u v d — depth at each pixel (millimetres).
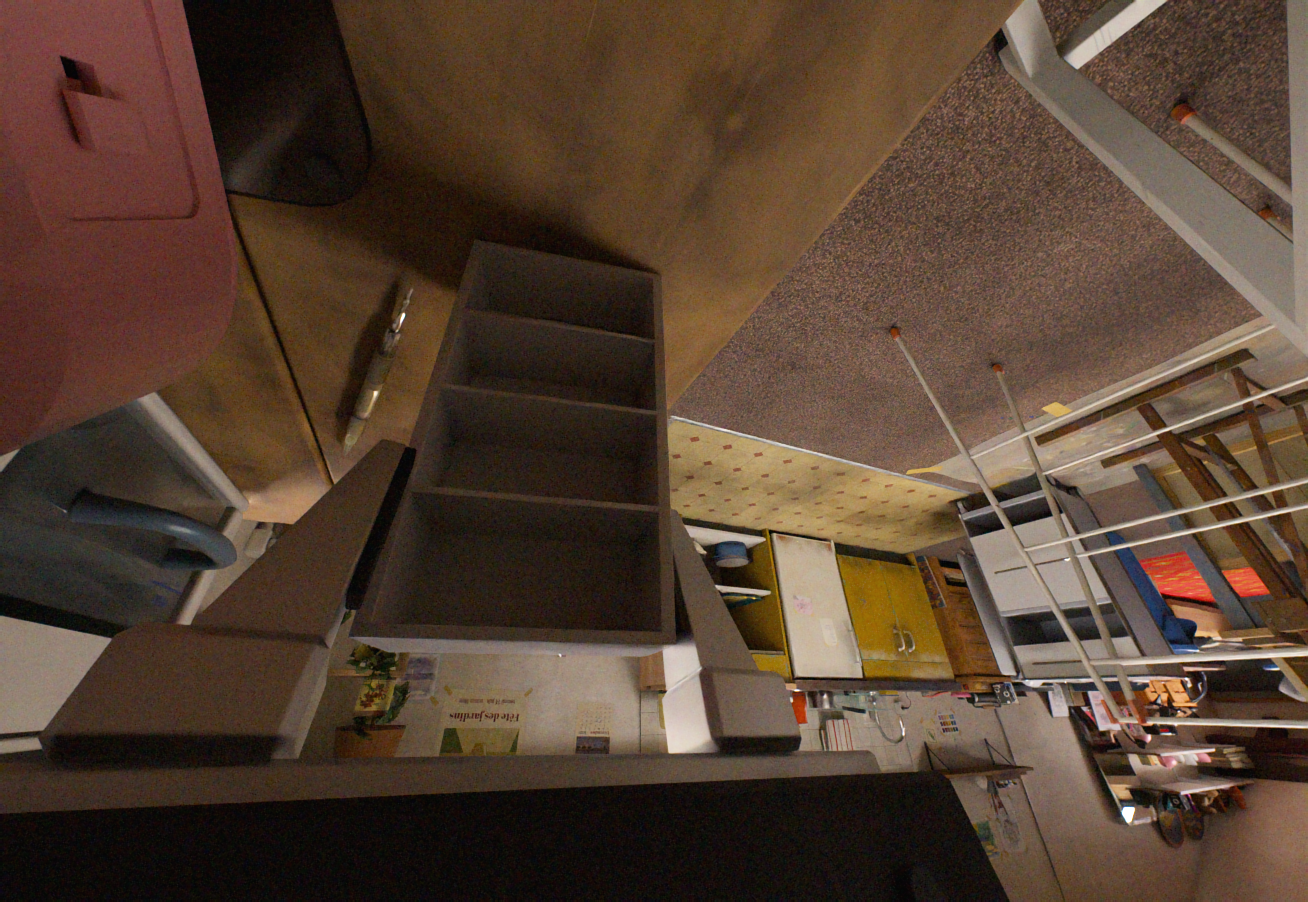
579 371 126
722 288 136
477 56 87
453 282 134
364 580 62
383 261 127
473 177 107
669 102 93
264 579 54
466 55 87
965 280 1148
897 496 2363
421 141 100
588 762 57
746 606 2805
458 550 101
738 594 2578
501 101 93
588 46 85
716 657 77
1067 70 629
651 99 93
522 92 92
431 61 87
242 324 148
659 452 99
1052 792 3457
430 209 114
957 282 1154
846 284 1159
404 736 2035
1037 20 606
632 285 132
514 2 80
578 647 81
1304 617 1170
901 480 2191
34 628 141
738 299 139
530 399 98
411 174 106
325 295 138
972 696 3394
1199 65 760
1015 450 1928
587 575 104
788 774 69
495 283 131
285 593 54
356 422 188
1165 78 776
